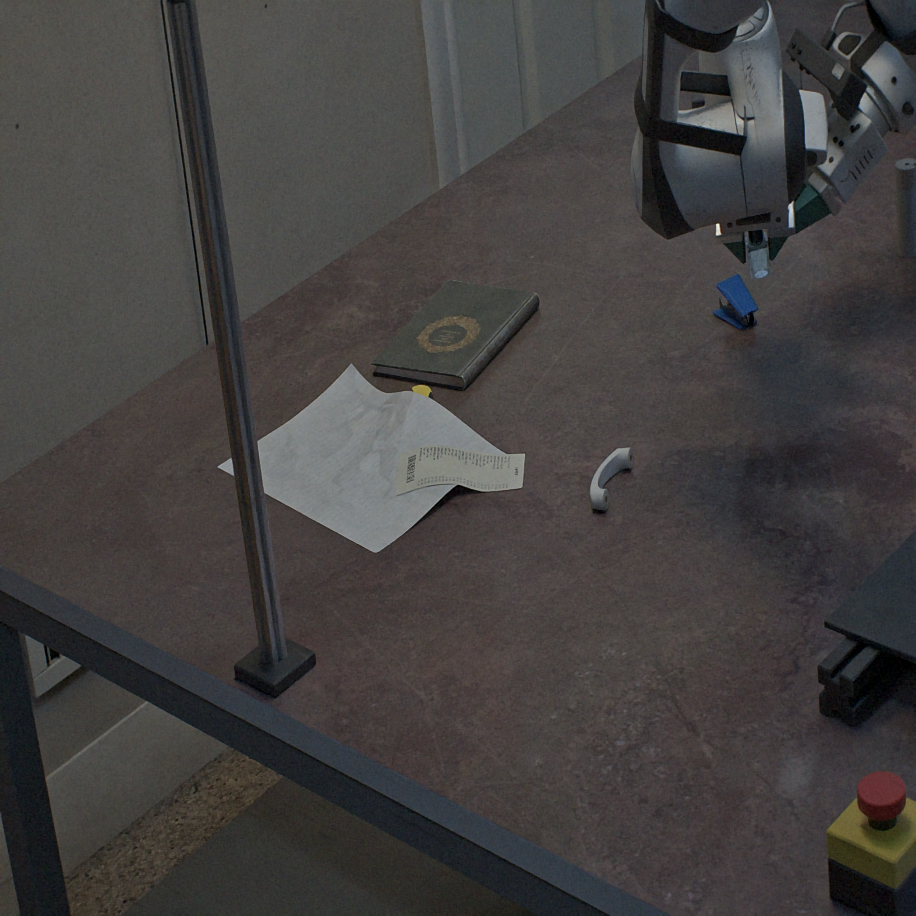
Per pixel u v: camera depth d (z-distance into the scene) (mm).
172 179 3319
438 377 2729
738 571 2335
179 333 3381
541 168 3184
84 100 3180
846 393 2584
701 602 2301
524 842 2051
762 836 2006
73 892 3356
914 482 2419
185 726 3512
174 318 3369
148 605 2442
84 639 2495
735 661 2214
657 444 2555
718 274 2857
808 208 2623
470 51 3730
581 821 2057
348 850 2921
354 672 2290
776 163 2348
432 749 2172
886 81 2600
